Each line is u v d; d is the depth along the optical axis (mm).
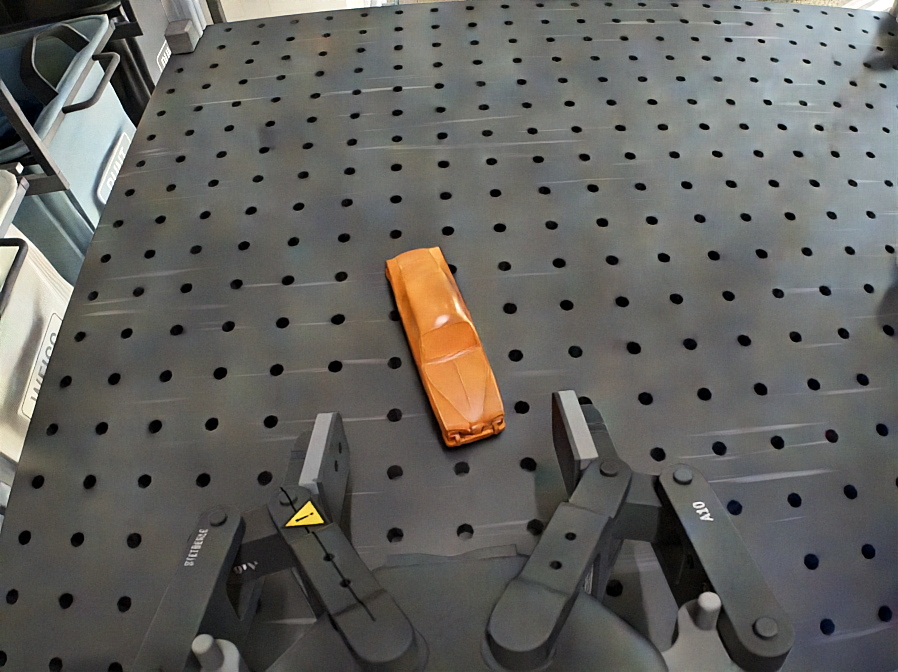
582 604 121
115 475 234
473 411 218
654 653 109
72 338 272
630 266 282
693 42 388
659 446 233
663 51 381
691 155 323
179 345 267
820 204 301
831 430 232
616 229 295
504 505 223
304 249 295
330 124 348
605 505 144
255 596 154
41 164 502
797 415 237
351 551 132
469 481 229
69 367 263
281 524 148
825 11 417
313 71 380
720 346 256
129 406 251
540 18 407
